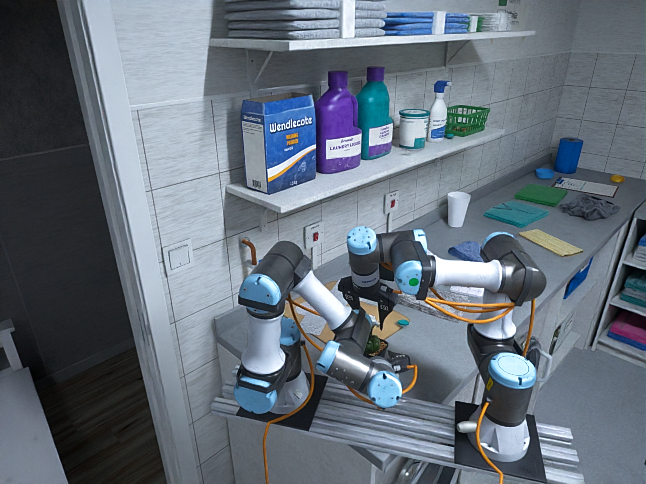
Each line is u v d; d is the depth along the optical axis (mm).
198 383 1452
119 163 1052
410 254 859
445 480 1572
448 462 990
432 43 1791
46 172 2147
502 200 2464
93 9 920
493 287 852
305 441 1234
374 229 1893
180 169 1176
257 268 844
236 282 1435
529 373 908
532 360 1915
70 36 958
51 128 2110
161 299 1247
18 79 1964
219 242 1339
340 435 1042
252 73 1235
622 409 2307
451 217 2133
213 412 1127
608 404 2338
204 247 1306
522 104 2561
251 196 1215
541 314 1904
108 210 1136
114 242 1182
